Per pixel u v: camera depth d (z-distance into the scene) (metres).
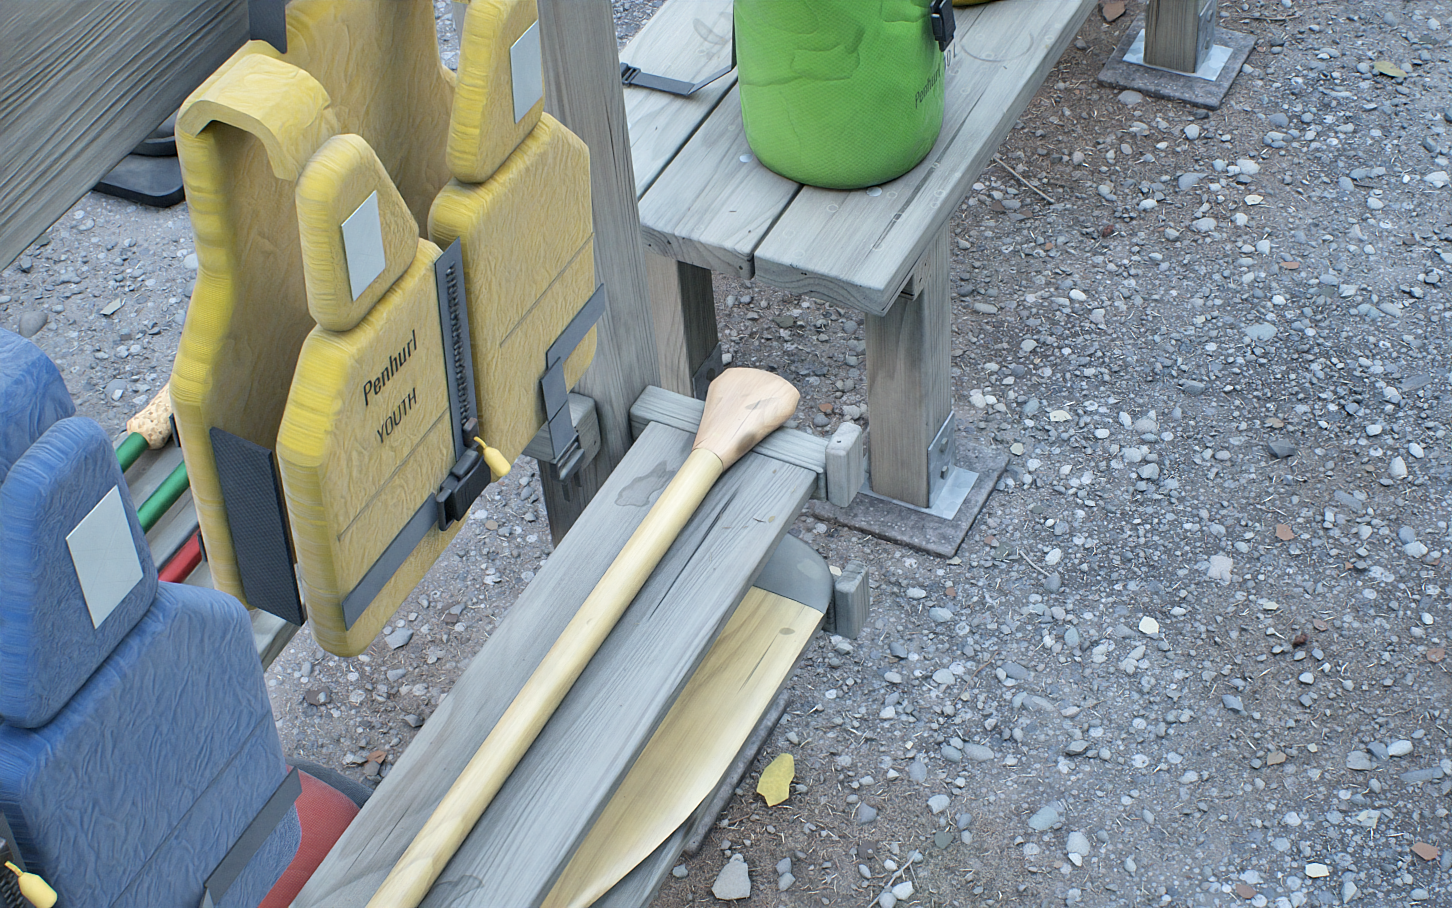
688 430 1.988
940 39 2.177
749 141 2.292
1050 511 2.581
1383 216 2.896
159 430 1.900
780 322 2.832
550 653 1.782
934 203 2.242
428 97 1.412
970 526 2.567
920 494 2.567
